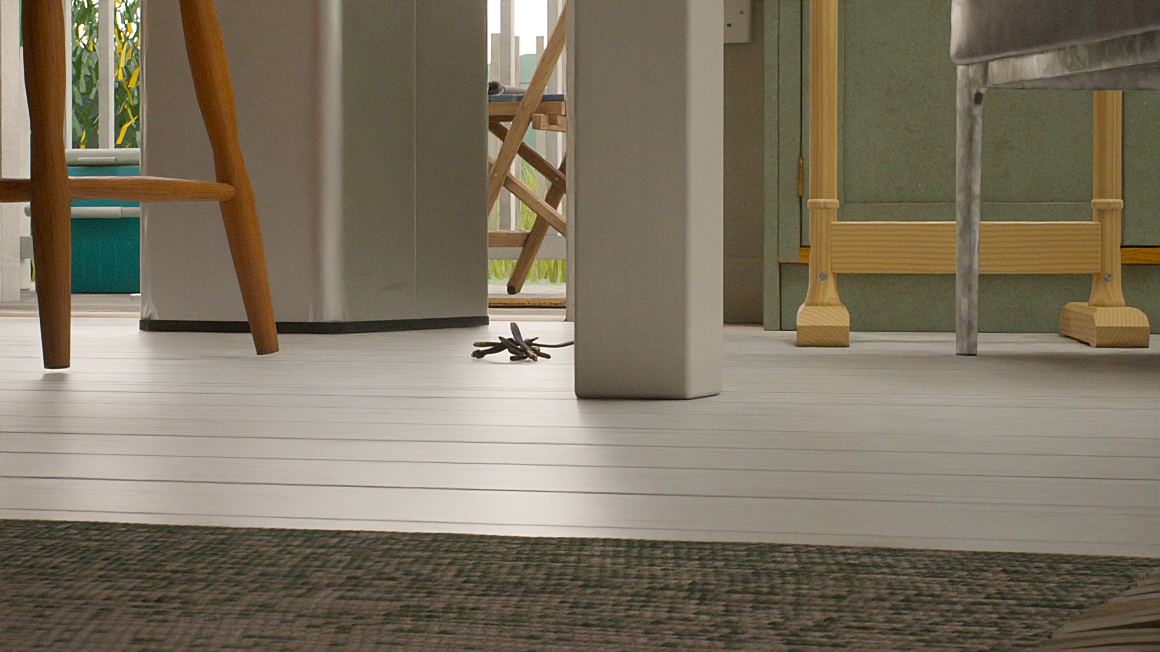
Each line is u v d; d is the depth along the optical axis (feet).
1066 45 9.001
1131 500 4.285
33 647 2.513
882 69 12.855
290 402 6.981
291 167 12.578
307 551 3.321
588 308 7.164
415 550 3.325
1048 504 4.219
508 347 9.574
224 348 10.737
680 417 6.375
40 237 8.666
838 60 12.888
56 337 8.623
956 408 6.734
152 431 5.881
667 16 7.086
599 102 7.144
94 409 6.683
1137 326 10.780
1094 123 11.375
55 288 8.642
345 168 12.602
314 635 2.584
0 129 18.175
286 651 2.477
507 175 21.707
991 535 3.769
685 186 7.082
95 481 4.630
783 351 10.445
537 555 3.285
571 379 8.225
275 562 3.192
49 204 8.674
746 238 14.377
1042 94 12.643
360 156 12.710
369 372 8.671
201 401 7.024
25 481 4.630
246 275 9.785
